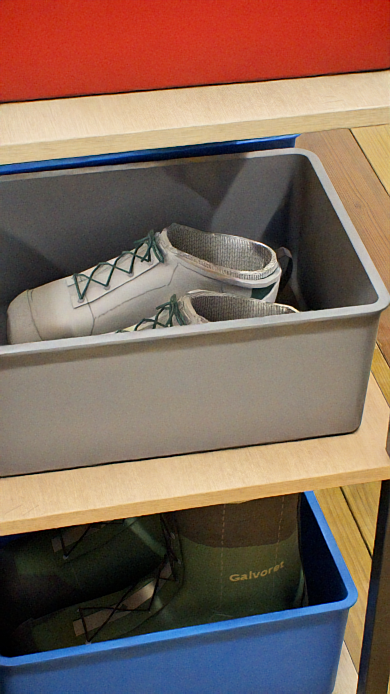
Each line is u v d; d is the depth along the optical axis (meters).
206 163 1.620
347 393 1.497
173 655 1.656
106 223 1.635
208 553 1.613
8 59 1.231
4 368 1.395
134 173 1.609
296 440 1.526
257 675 1.709
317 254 1.624
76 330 1.561
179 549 1.627
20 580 1.769
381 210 2.655
